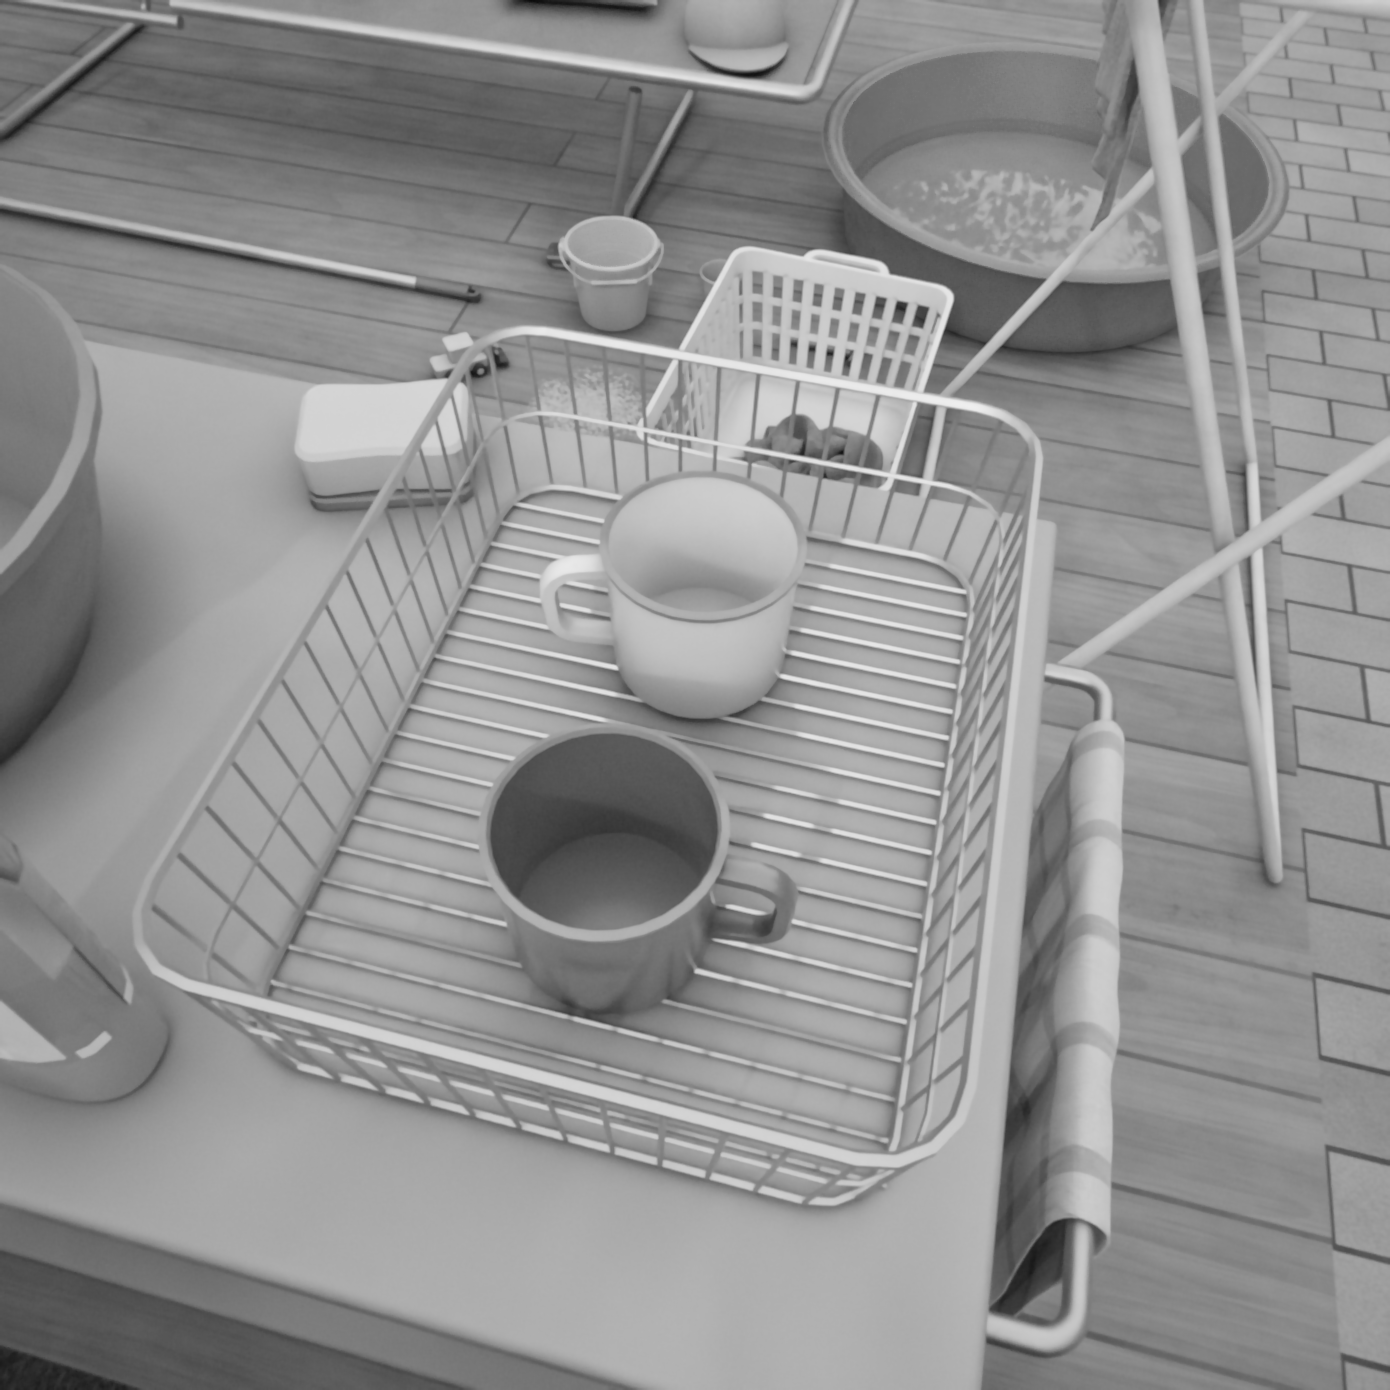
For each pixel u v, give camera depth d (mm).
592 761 467
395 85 2567
